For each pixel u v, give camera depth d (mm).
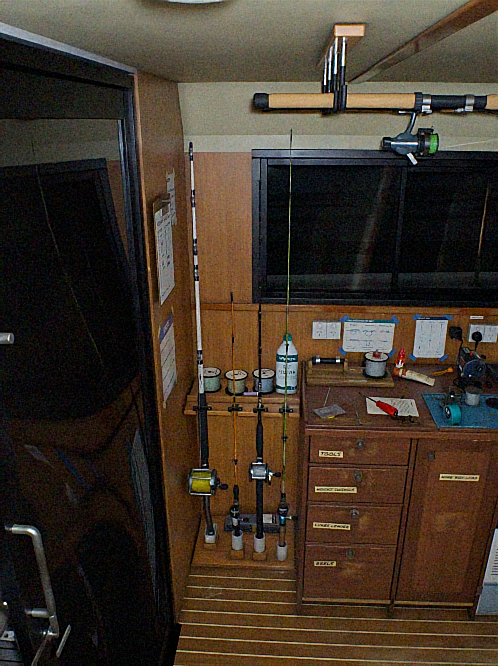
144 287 1552
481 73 1471
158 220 1594
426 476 1865
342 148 2003
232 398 2172
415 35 853
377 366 2098
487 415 1879
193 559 2395
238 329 2298
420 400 1991
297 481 2472
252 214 2111
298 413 2097
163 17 709
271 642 2024
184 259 2102
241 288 2230
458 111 1098
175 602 2060
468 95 954
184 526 2211
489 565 2026
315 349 2309
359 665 1929
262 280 2209
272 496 2607
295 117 1948
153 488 1760
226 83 1874
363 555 2014
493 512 1914
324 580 2071
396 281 2186
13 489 818
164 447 1809
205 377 2230
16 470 827
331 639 2034
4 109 765
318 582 2077
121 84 1272
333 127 1967
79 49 992
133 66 1319
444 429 1783
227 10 669
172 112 1818
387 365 2279
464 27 728
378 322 2246
